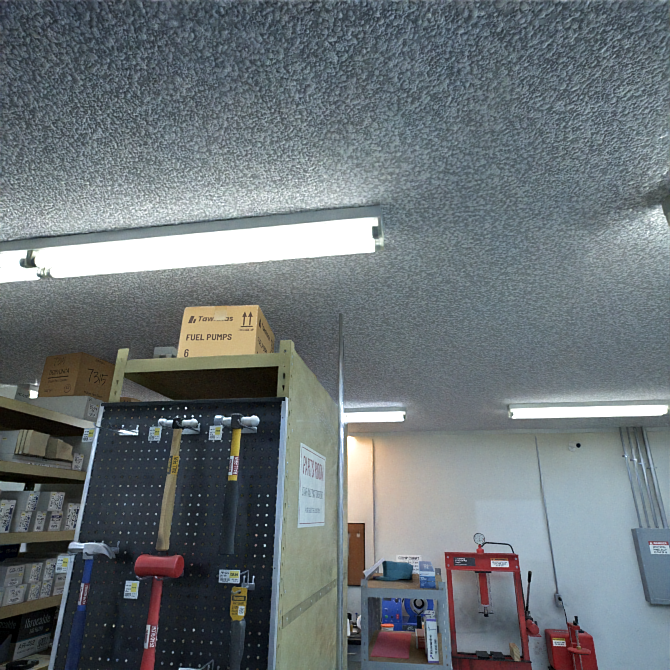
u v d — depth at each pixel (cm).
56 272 166.5
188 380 177.1
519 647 437.6
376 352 273.7
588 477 479.2
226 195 140.5
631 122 113.1
